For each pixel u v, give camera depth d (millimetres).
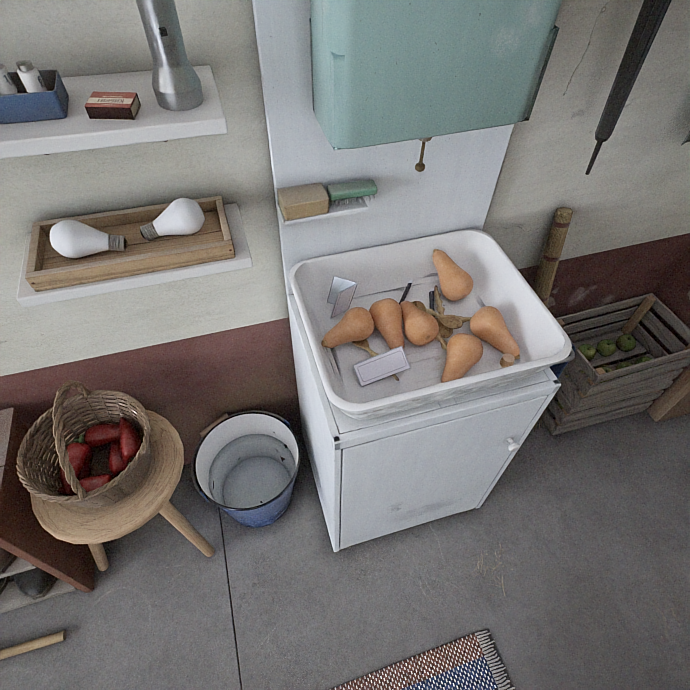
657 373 1486
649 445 1634
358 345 968
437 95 675
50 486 1004
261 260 1007
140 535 1427
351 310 946
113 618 1297
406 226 1020
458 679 1221
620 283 1484
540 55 678
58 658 1244
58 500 916
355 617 1303
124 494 1029
